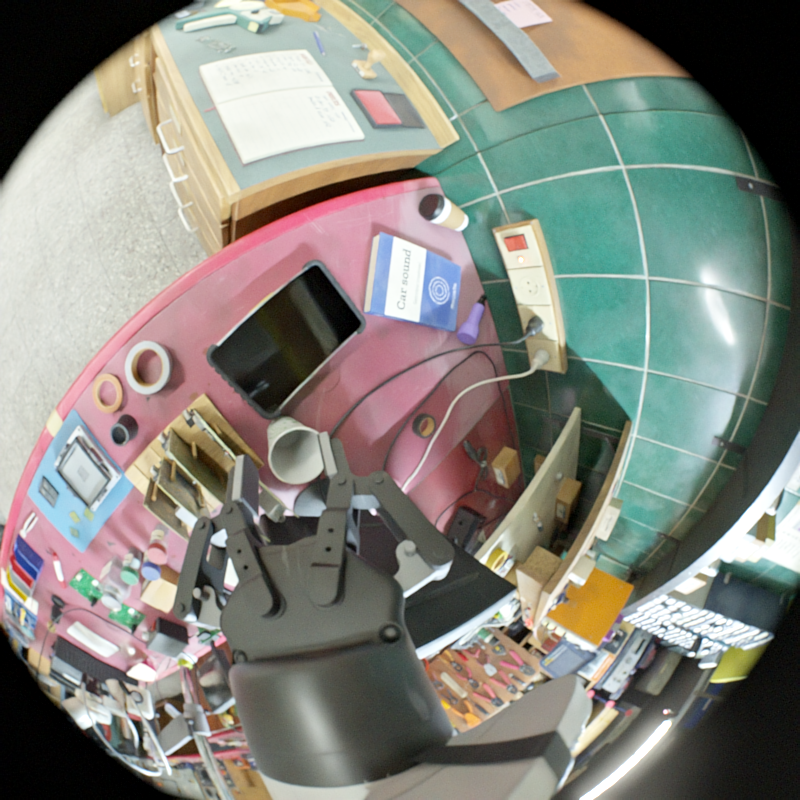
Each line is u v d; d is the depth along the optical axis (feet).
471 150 1.107
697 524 1.035
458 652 3.585
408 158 1.257
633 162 0.462
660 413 1.206
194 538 0.320
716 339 0.603
